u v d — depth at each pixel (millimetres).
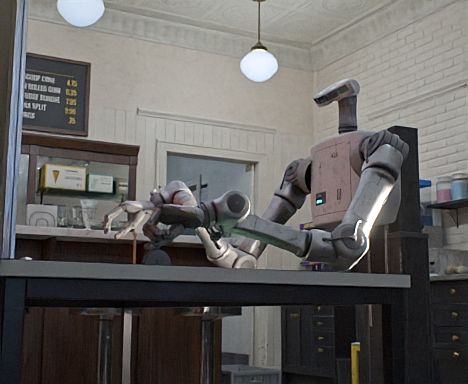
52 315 3810
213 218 1826
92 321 3904
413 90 6215
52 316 3809
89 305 2752
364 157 2252
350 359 5950
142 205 2375
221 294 1298
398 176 2353
